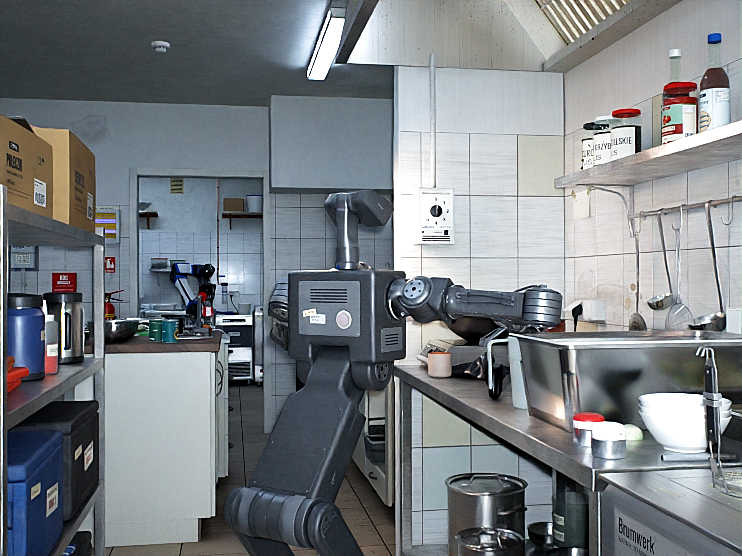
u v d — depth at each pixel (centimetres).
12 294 204.2
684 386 173.5
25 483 166.0
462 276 318.9
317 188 604.5
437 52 314.3
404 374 291.4
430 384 254.2
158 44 462.0
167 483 369.0
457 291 196.5
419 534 315.3
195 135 627.1
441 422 317.1
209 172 627.2
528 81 324.3
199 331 409.1
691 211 236.1
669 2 242.0
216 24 432.3
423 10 313.5
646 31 262.2
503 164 322.0
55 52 484.1
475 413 206.3
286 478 192.6
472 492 280.4
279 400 636.0
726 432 164.8
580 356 168.6
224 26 435.8
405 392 306.5
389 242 651.5
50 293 243.9
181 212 966.9
